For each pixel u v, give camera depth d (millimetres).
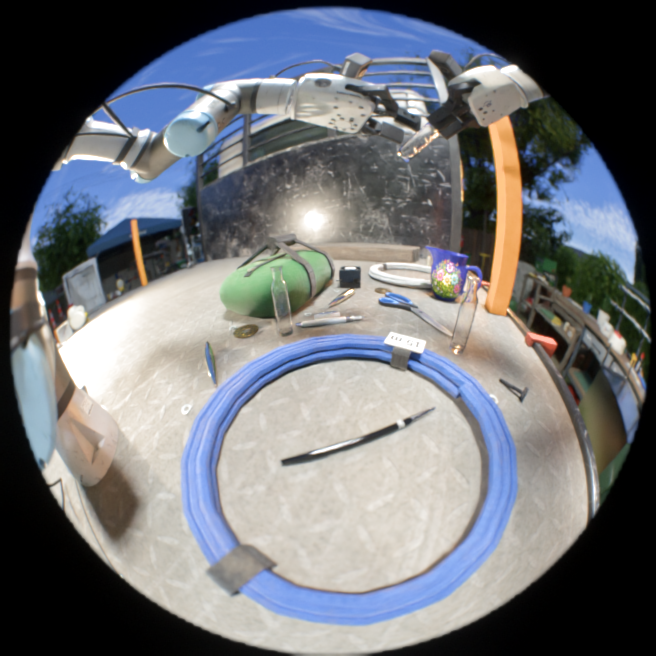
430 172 807
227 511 95
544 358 200
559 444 84
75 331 473
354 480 126
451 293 419
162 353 287
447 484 108
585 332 683
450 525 76
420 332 319
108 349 299
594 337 547
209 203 1483
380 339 259
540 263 2024
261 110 138
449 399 188
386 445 152
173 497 90
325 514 102
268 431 169
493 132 174
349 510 104
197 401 197
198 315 438
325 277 507
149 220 3291
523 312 2687
